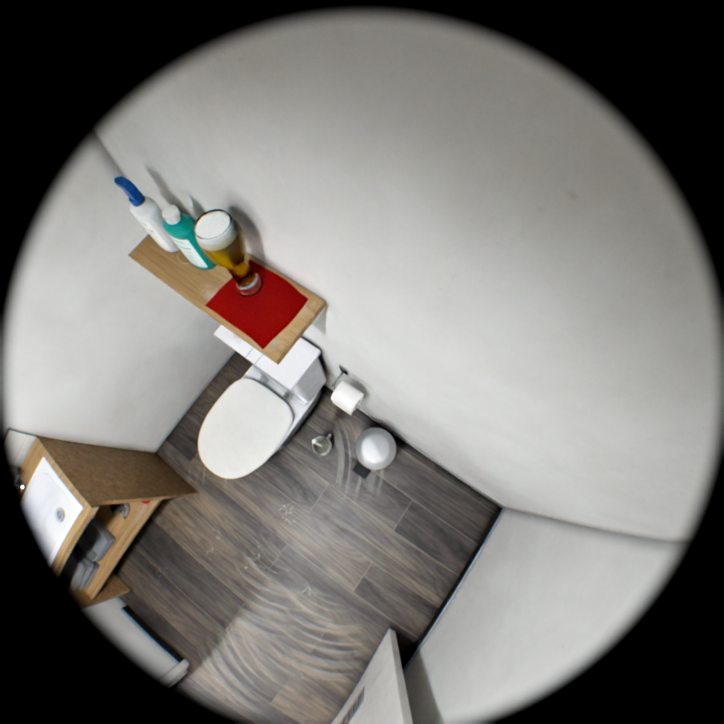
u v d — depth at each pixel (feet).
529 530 4.438
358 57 0.781
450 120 0.808
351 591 5.439
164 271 2.617
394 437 6.215
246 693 4.874
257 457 4.670
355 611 5.339
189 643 5.128
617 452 1.689
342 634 5.224
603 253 0.853
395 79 0.788
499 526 5.387
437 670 4.059
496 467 3.627
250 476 6.023
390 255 1.519
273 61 0.927
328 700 4.867
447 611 5.047
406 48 0.692
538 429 2.108
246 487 5.965
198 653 5.078
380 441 5.296
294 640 5.190
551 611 2.995
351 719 4.071
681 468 1.385
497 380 1.904
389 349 2.570
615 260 0.844
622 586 2.372
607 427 1.560
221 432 4.768
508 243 1.049
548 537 3.912
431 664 4.310
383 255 1.553
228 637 5.186
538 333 1.331
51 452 3.482
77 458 3.870
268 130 1.253
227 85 1.131
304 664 5.066
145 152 2.134
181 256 2.657
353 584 5.473
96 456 4.314
